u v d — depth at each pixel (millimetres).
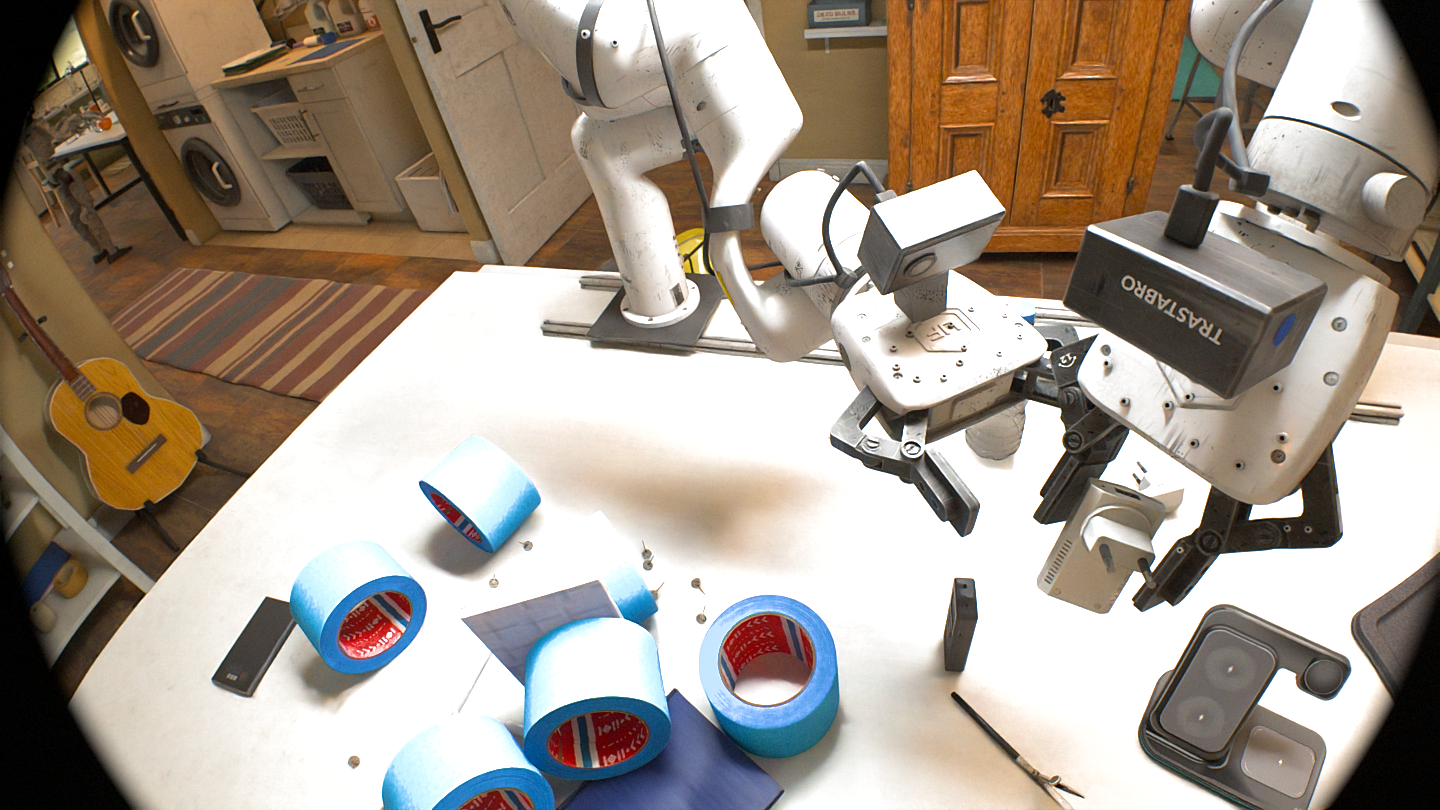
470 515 660
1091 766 477
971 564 632
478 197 2530
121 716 609
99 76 3005
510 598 486
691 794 491
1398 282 1901
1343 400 209
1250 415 231
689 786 496
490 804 502
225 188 3375
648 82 477
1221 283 177
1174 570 261
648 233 879
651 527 724
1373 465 620
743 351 920
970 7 1742
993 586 610
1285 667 415
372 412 957
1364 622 492
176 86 3064
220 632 690
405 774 444
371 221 3489
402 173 3121
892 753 514
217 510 1946
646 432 839
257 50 3319
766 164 495
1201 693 451
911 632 590
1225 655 439
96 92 6009
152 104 3233
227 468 2026
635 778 509
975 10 1745
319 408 986
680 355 948
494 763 447
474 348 1042
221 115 3202
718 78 475
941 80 1886
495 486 681
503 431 882
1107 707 508
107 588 1533
